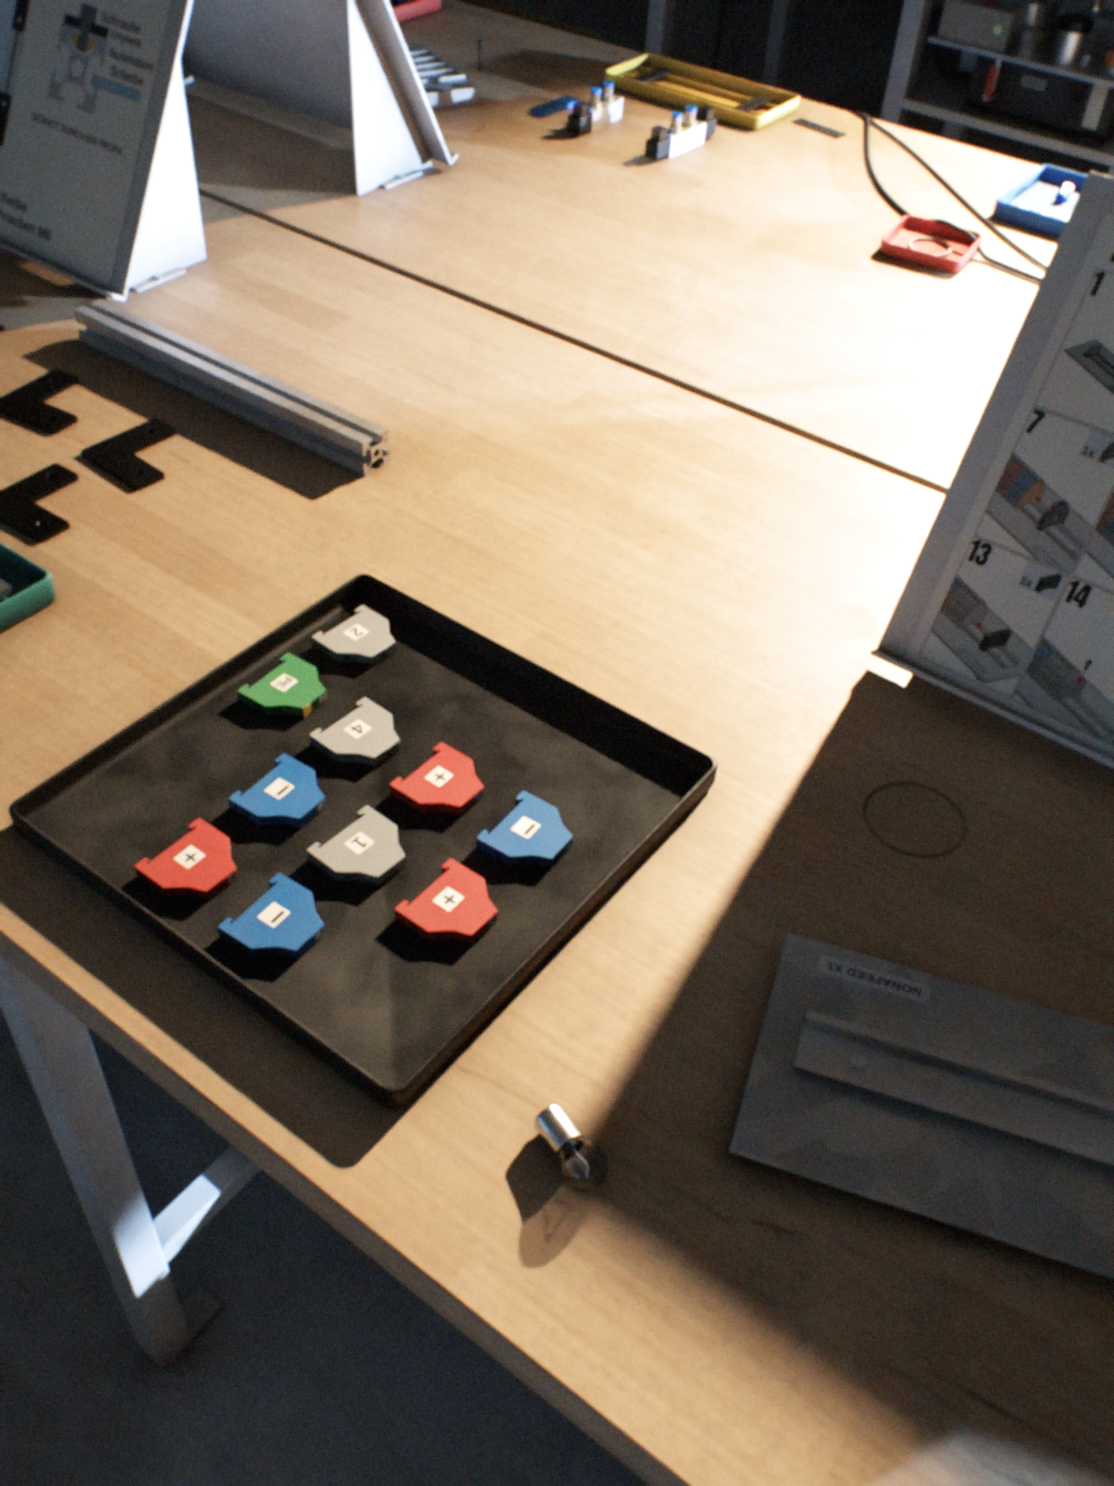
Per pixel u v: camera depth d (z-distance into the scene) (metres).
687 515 1.041
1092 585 0.839
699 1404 0.561
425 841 0.778
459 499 1.042
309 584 0.954
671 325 1.274
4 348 1.177
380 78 1.408
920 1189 0.624
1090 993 0.726
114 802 0.787
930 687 0.906
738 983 0.719
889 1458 0.549
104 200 1.229
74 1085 1.025
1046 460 0.843
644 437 1.123
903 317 1.311
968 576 0.877
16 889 0.741
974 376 1.230
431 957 0.717
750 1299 0.594
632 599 0.960
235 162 1.510
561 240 1.402
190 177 1.268
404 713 0.856
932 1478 0.544
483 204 1.460
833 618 0.956
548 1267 0.600
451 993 0.701
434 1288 0.596
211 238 1.362
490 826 0.789
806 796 0.824
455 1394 1.377
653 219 1.454
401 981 0.705
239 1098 0.654
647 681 0.895
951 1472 0.546
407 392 1.157
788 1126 0.644
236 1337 1.408
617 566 0.988
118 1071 1.630
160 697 0.860
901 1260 0.611
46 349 1.180
